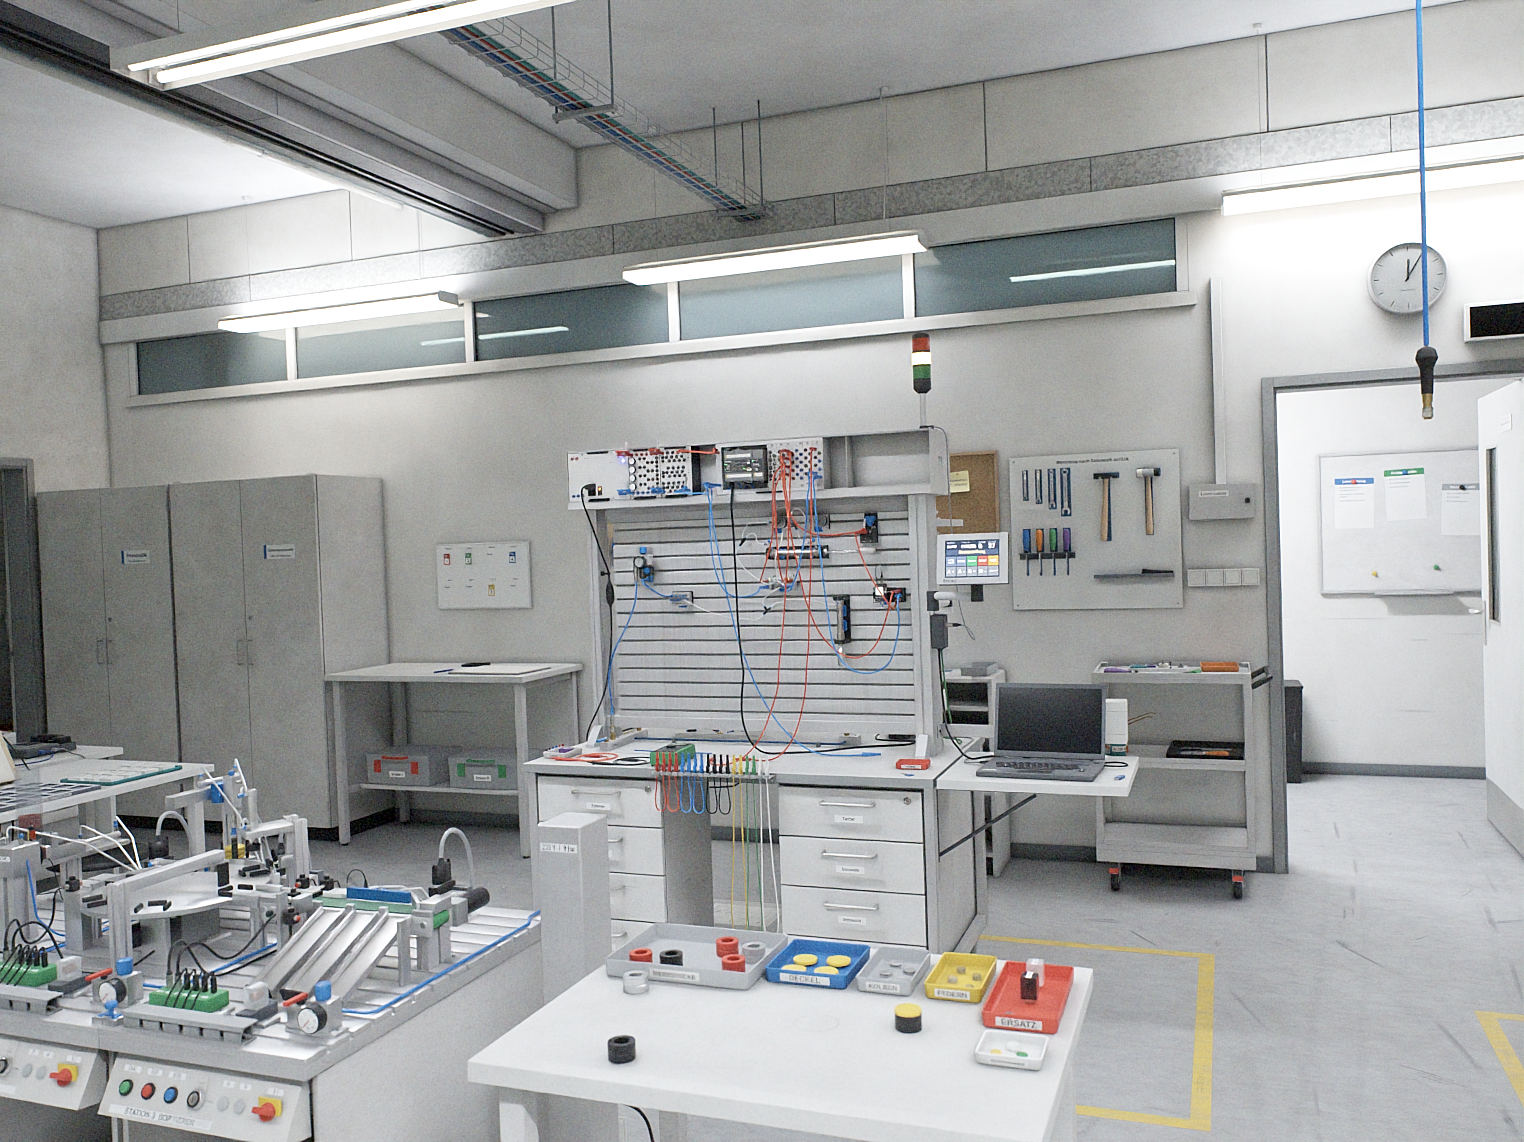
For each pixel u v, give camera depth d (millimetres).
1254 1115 3112
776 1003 1884
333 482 6483
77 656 6988
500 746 6638
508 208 6097
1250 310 5220
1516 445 5272
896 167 5737
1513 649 5422
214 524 6594
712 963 2064
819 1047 1716
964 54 5264
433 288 6658
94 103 5478
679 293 6195
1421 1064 3369
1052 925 4664
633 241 6229
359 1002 1952
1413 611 7084
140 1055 1871
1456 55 4904
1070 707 3734
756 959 2052
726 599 4236
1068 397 5503
